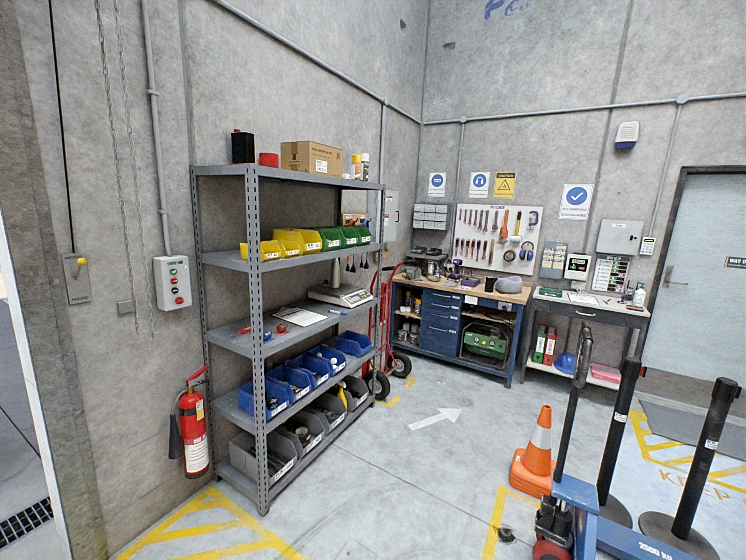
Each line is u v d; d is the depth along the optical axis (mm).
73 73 1166
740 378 2759
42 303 1138
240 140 1668
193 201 1594
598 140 2910
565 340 3324
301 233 1909
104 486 1455
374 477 2027
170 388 1649
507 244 3417
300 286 2377
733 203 2610
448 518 1782
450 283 3364
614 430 1752
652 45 2631
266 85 1869
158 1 1355
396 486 1969
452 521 1766
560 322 3312
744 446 2443
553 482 1488
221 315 1841
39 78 1096
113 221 1335
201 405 1644
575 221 3102
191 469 1687
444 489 1963
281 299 2230
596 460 2248
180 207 1558
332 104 2379
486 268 3570
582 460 2242
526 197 3284
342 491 1919
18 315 1170
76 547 1339
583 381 1227
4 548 1537
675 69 2585
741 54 2396
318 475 2024
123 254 1384
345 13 2353
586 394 3062
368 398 2678
